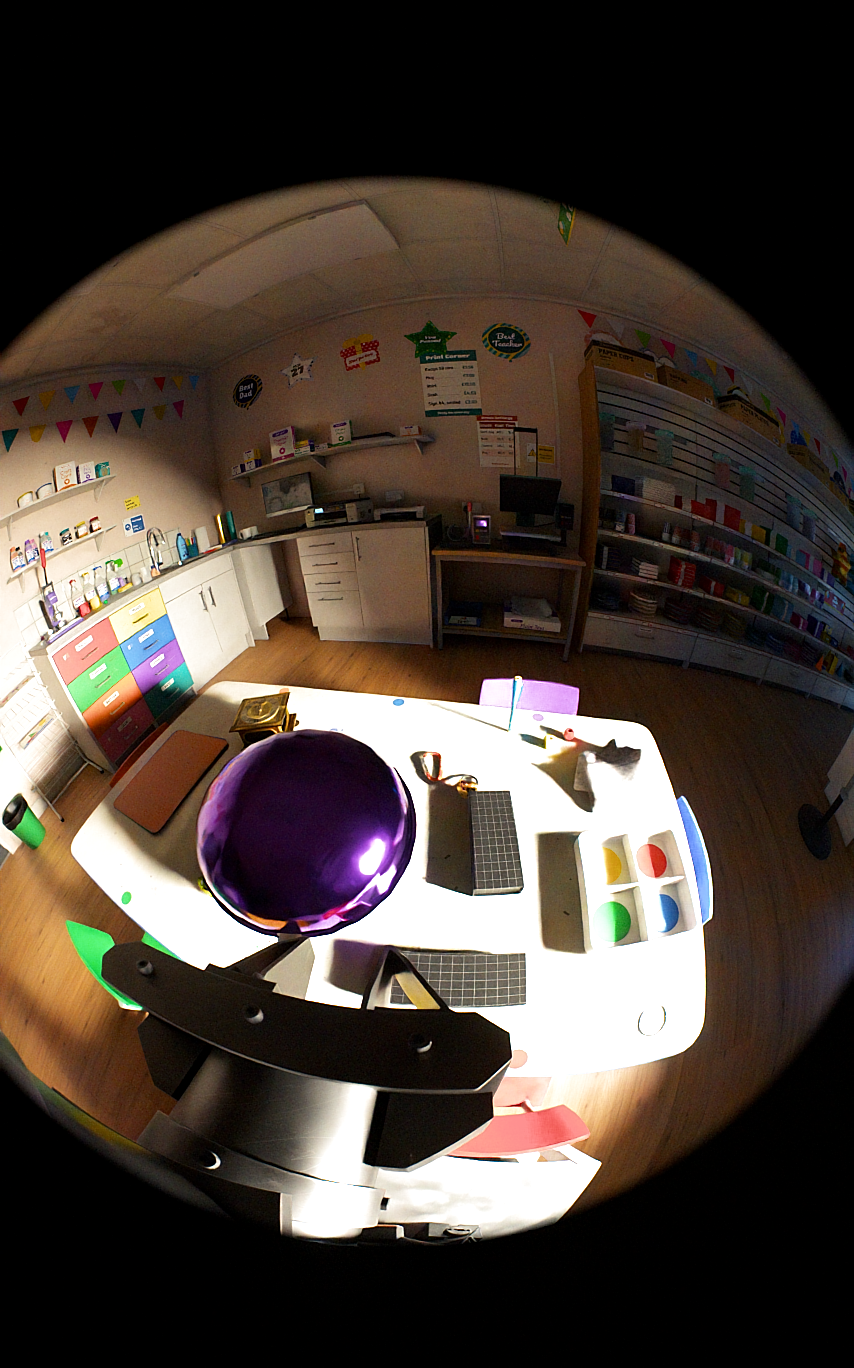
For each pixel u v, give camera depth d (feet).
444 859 1.672
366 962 1.250
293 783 1.310
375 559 6.826
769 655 4.846
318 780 1.329
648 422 4.051
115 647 4.764
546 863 1.560
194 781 2.220
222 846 1.151
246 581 8.017
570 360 3.815
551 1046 0.791
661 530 5.635
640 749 1.815
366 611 7.686
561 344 3.571
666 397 3.188
